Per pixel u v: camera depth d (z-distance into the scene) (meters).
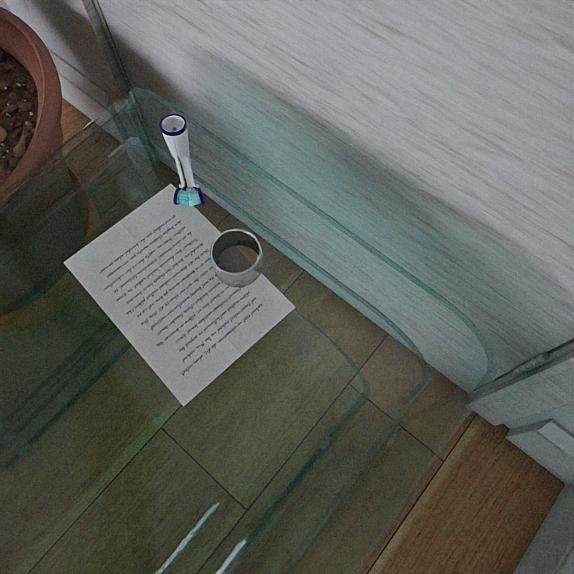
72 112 1.069
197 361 0.398
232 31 0.520
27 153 0.580
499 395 0.690
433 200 0.500
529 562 0.698
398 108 0.438
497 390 0.685
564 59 0.308
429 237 0.553
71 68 0.938
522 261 0.476
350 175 0.570
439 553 0.729
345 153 0.544
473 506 0.753
